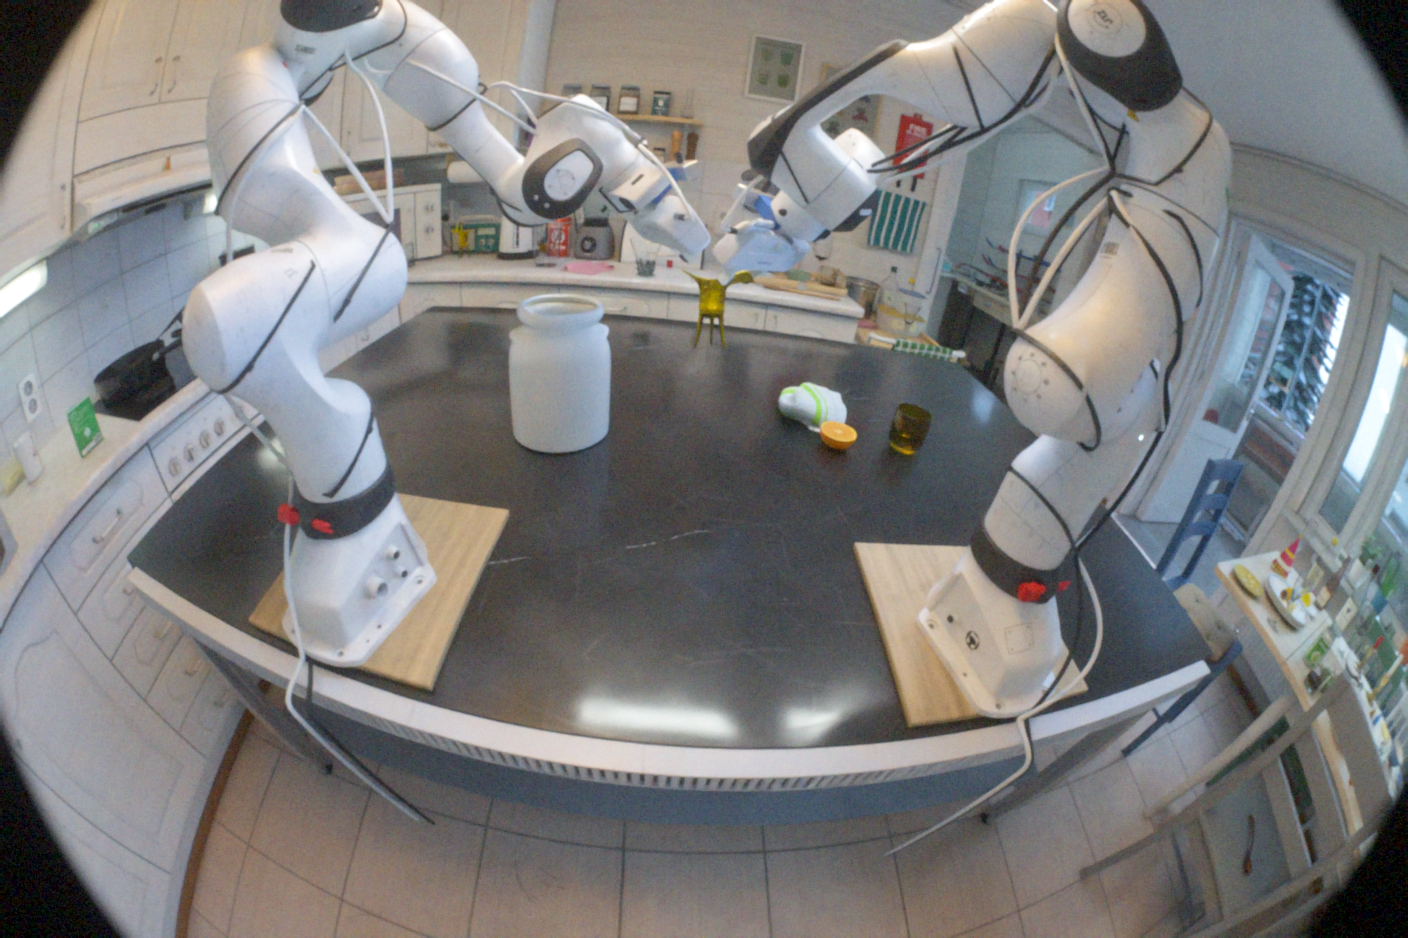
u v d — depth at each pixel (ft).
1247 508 7.239
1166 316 0.801
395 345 3.581
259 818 1.765
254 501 1.697
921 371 4.571
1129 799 2.729
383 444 2.325
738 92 5.508
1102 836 2.466
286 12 0.547
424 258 5.683
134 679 1.118
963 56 0.998
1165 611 1.816
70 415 0.870
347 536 1.245
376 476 1.335
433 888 2.023
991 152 11.624
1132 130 0.761
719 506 2.297
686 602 1.761
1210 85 2.513
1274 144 2.303
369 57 0.985
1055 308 7.468
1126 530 7.169
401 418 2.585
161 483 1.716
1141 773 2.958
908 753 1.274
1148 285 0.849
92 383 1.473
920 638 1.654
